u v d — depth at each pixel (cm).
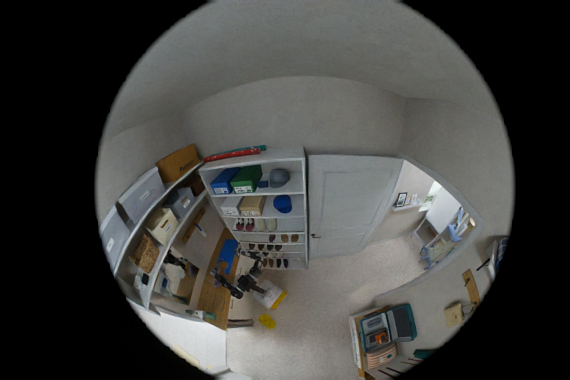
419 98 55.4
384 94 75.1
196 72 22.9
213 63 23.6
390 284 139.6
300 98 81.5
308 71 60.3
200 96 56.5
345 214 141.3
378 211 143.7
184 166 69.9
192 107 68.1
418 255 169.0
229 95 71.9
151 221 39.6
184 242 78.5
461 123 23.0
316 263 203.6
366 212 142.7
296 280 174.8
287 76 68.9
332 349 57.7
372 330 57.5
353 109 86.8
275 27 13.2
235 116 84.3
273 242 131.5
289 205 115.4
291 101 82.6
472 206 22.5
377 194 126.8
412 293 58.3
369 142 104.2
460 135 27.7
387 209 149.6
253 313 108.8
